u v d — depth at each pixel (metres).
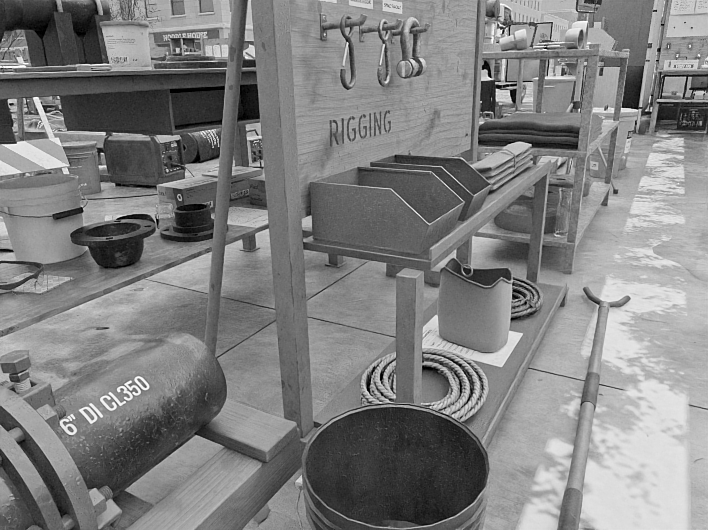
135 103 1.623
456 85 1.788
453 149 1.856
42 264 1.485
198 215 1.844
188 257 1.684
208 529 0.820
